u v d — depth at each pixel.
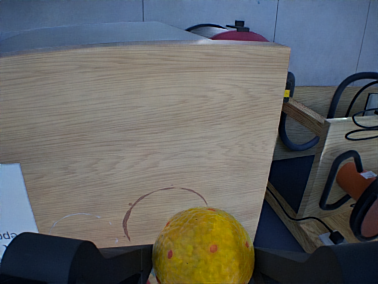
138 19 1.002
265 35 1.175
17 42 0.460
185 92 0.253
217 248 0.100
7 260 0.057
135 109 0.248
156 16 1.015
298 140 1.294
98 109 0.238
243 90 0.269
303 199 0.878
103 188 0.279
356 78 1.118
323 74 1.364
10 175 0.238
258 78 0.267
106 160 0.264
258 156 0.316
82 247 0.062
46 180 0.255
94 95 0.230
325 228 0.890
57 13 0.903
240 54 0.250
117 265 0.084
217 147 0.294
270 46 0.255
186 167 0.295
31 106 0.218
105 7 0.945
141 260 0.109
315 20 1.200
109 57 0.219
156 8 0.999
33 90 0.212
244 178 0.327
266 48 0.254
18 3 0.840
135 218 0.310
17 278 0.054
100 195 0.282
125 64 0.225
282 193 1.181
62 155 0.248
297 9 1.150
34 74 0.206
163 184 0.297
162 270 0.103
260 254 0.111
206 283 0.096
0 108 0.210
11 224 0.264
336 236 0.808
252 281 0.787
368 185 0.719
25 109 0.217
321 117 0.807
